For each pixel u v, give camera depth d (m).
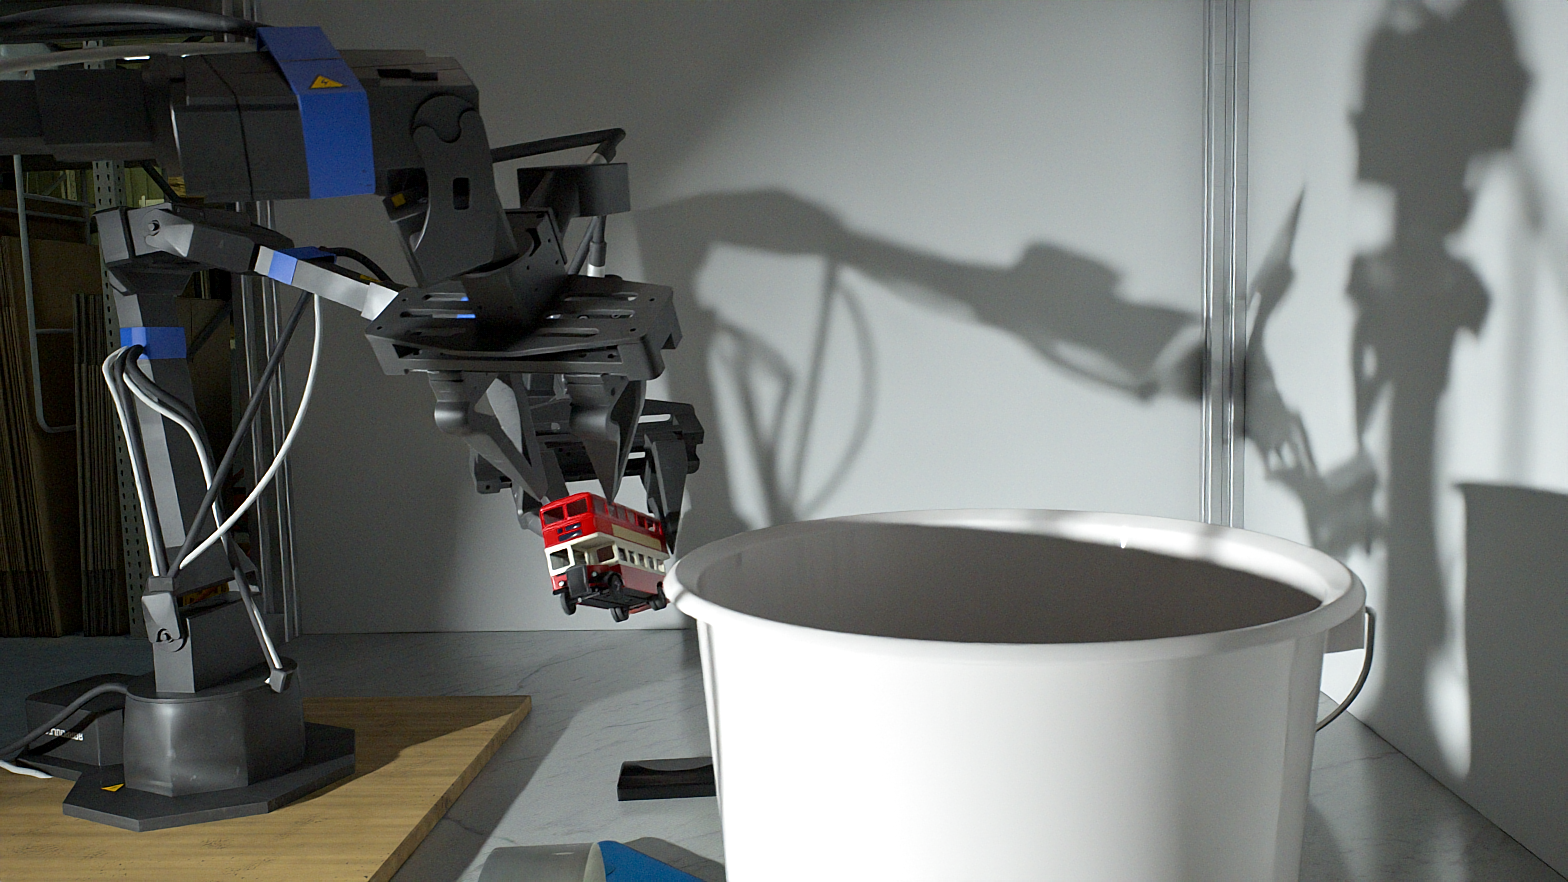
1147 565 0.582
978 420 1.395
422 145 0.470
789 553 0.584
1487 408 0.830
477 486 0.742
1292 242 1.187
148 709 0.883
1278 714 0.400
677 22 1.366
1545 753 0.769
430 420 1.425
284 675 0.911
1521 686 0.795
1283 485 1.226
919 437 1.400
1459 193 0.862
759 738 0.423
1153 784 0.378
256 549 1.410
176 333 0.926
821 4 1.356
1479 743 0.850
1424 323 0.918
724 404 1.407
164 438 0.904
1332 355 1.095
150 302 0.909
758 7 1.360
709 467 1.415
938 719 0.377
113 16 0.483
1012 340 1.384
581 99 1.380
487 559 1.439
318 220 1.408
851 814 0.397
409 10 1.379
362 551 1.445
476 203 0.492
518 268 0.532
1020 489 1.400
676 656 1.316
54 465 5.199
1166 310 1.372
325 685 1.239
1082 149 1.359
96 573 5.140
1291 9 1.177
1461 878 0.754
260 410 1.394
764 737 0.421
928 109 1.362
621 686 1.209
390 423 1.428
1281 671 0.397
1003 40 1.351
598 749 1.028
